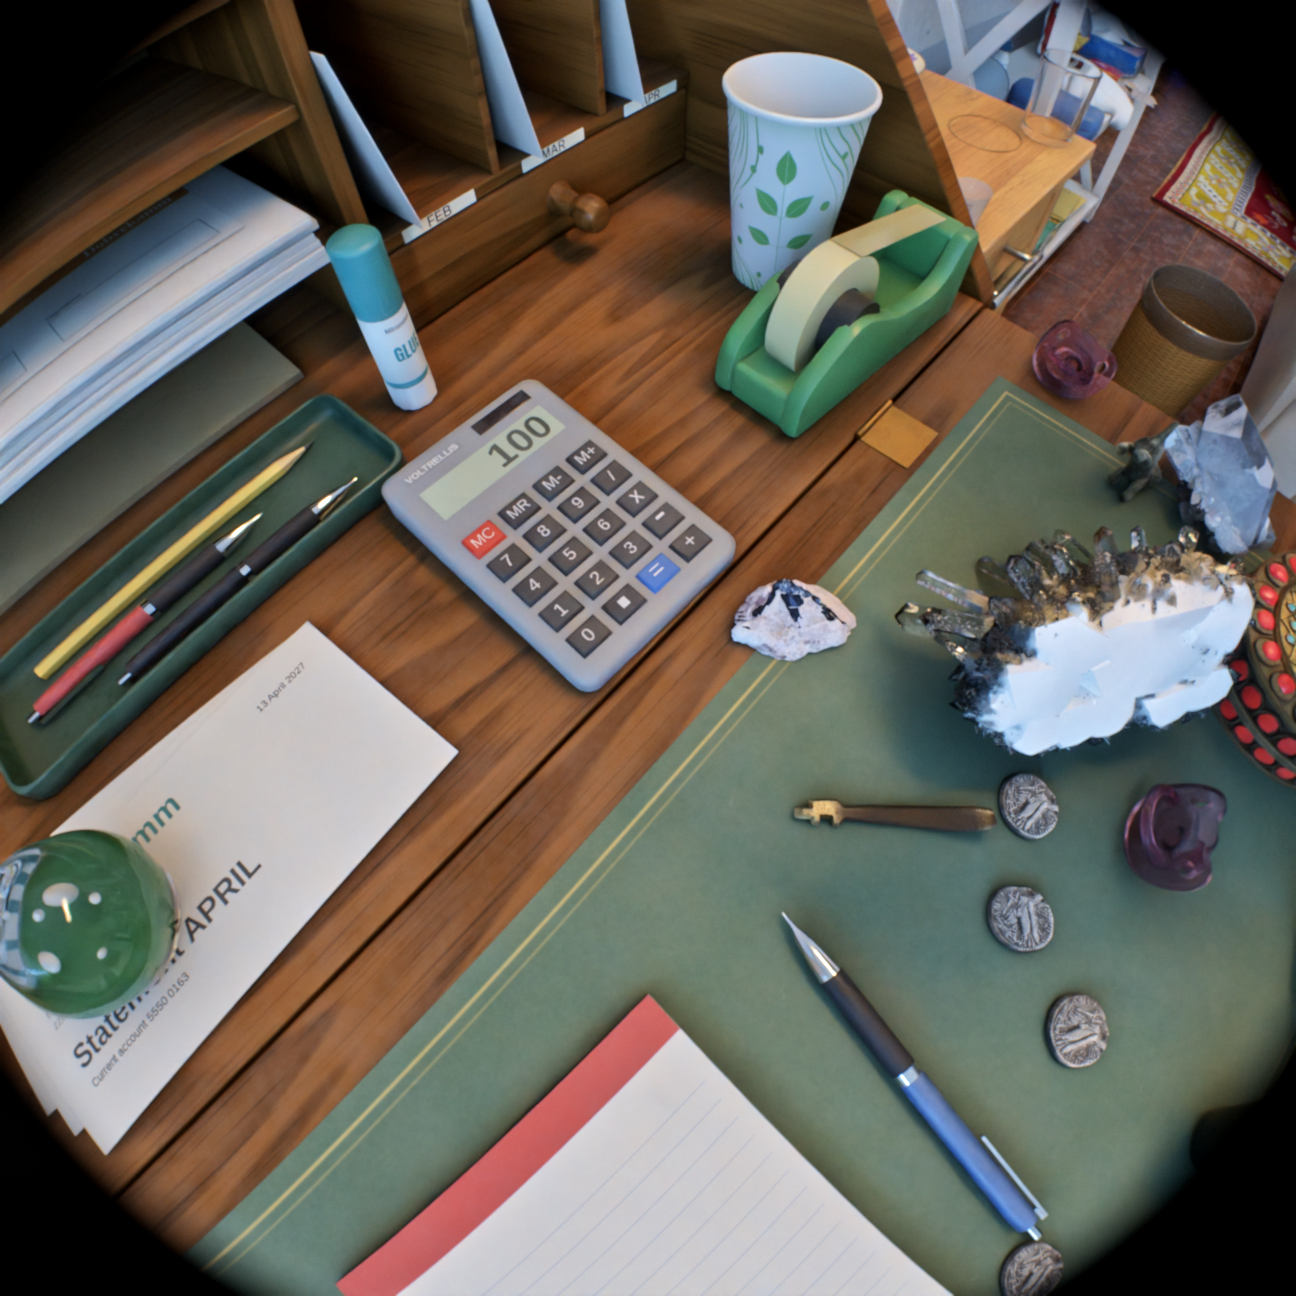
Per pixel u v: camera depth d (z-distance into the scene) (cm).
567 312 39.1
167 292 26.5
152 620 29.9
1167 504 32.5
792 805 26.5
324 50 36.4
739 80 32.3
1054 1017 22.5
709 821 26.3
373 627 30.3
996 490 32.9
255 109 25.7
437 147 36.7
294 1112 21.9
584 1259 19.4
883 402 35.5
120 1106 21.3
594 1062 22.1
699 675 29.0
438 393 36.5
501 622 30.3
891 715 28.0
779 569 31.2
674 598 29.2
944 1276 19.2
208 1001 23.2
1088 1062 21.7
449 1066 22.7
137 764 27.6
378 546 32.2
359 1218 20.4
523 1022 23.3
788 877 25.3
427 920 24.9
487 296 39.9
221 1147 21.3
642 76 40.4
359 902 25.2
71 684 28.1
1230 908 24.0
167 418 35.9
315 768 27.1
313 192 30.8
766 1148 20.8
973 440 34.3
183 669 29.0
